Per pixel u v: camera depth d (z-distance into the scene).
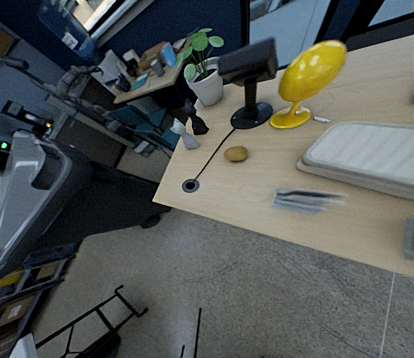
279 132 0.275
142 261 1.439
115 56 1.332
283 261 0.902
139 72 1.268
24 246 0.528
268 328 0.836
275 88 0.311
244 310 0.917
